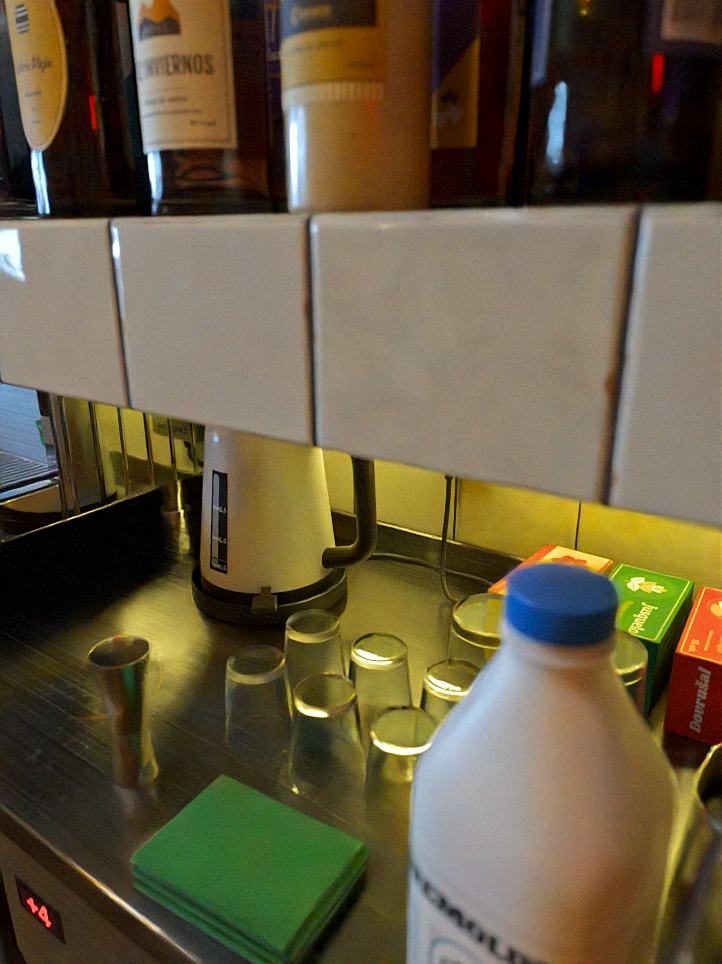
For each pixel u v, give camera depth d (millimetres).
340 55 327
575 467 294
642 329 265
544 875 245
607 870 245
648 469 277
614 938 255
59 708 636
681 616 667
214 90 395
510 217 282
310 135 344
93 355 462
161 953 436
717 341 251
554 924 248
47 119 472
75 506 850
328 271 339
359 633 752
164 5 381
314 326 352
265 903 424
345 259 331
